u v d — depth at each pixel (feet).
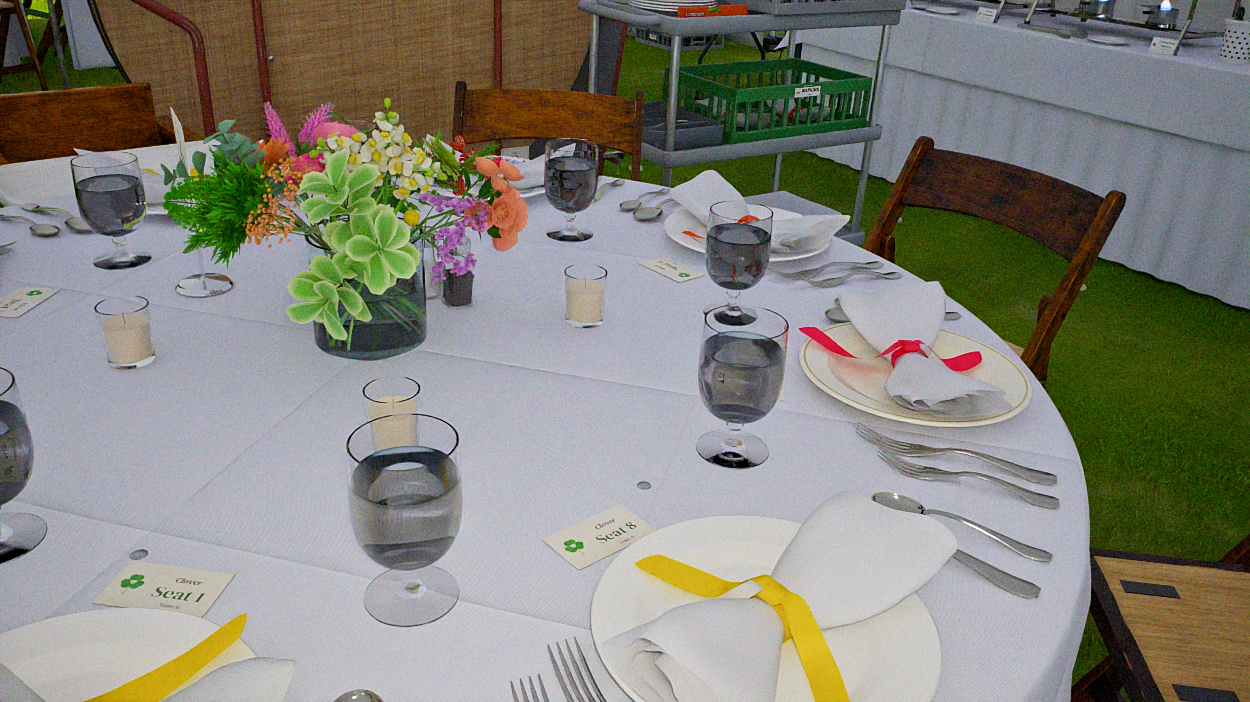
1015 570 2.688
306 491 2.860
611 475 3.011
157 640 2.215
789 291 4.403
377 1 9.451
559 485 2.950
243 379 3.438
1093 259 5.880
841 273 4.632
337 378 3.478
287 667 1.997
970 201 6.555
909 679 2.213
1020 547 2.763
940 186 6.708
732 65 10.513
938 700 2.248
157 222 4.802
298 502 2.810
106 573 2.500
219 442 3.070
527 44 10.468
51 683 2.133
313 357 3.612
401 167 3.194
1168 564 4.492
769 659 2.164
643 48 25.059
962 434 3.336
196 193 3.369
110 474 2.888
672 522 2.811
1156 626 4.109
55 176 5.723
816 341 3.738
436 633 2.365
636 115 7.649
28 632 2.205
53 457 2.952
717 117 9.546
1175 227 11.479
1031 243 12.873
